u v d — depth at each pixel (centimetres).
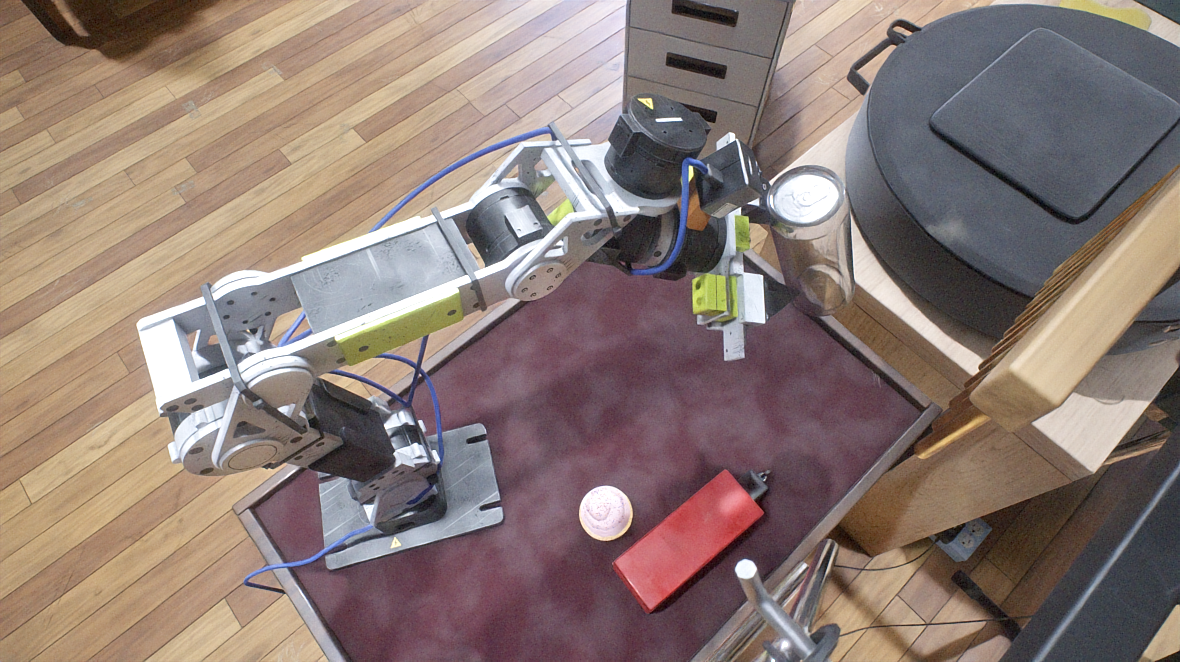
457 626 75.6
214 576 153.8
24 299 187.6
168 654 146.6
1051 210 87.4
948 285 89.9
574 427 86.1
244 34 235.2
